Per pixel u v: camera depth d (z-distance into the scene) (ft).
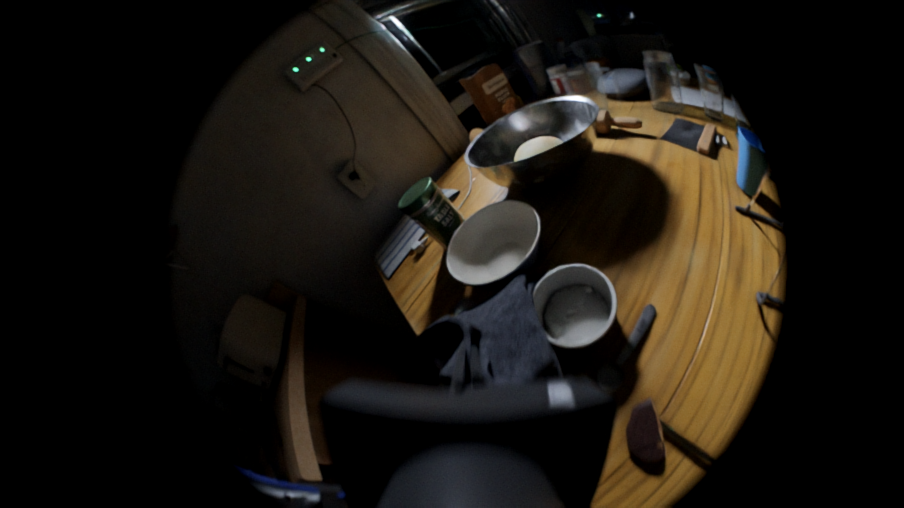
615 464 0.354
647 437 0.323
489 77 1.627
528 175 0.924
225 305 1.236
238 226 1.203
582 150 0.811
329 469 0.625
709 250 0.484
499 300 0.695
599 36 2.156
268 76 0.725
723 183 0.489
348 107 1.501
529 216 0.923
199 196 0.711
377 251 2.057
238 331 0.872
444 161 2.448
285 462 0.515
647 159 0.854
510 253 1.043
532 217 0.893
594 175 1.025
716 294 0.411
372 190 2.060
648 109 1.028
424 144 2.197
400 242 1.847
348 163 1.700
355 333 2.195
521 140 1.405
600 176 0.997
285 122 1.159
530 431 0.190
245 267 1.369
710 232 0.500
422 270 1.436
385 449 0.177
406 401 0.177
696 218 0.565
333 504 0.177
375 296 2.566
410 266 1.556
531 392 0.203
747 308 0.284
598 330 0.620
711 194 0.534
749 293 0.293
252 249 1.387
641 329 0.541
